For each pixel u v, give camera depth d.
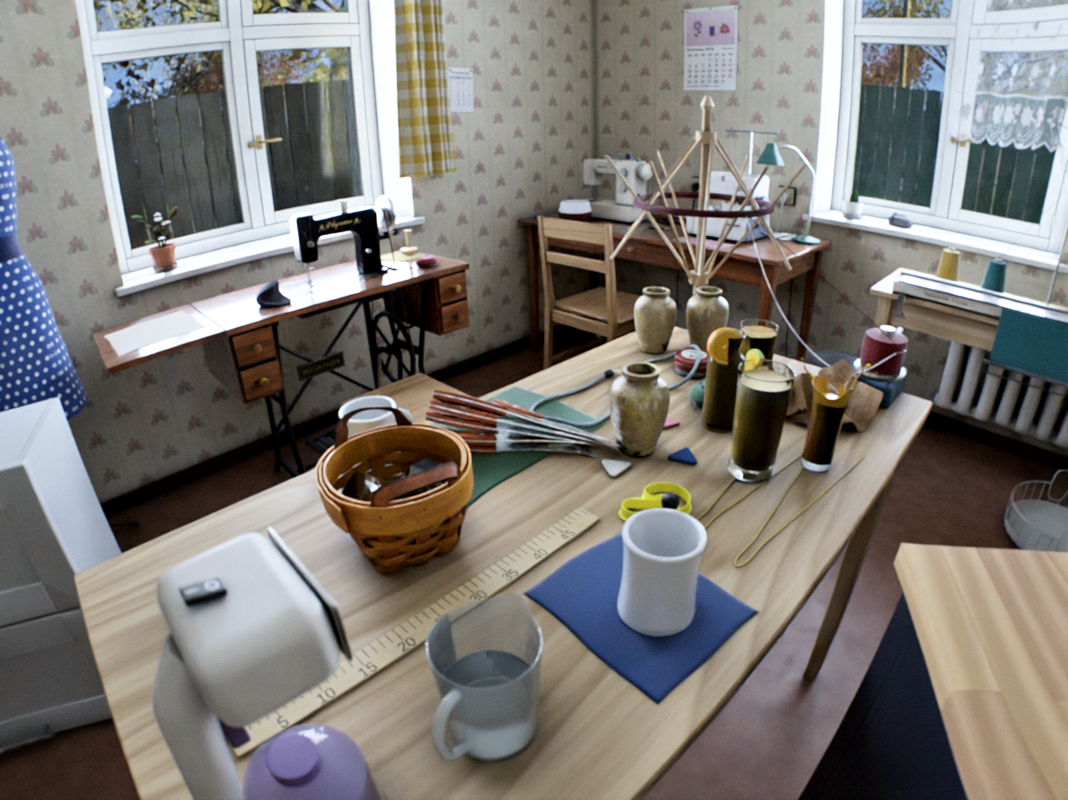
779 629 0.574
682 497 0.793
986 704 0.322
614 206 2.890
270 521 0.772
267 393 1.784
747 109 2.609
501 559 0.691
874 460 0.845
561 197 3.286
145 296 1.945
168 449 2.170
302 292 1.916
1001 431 2.203
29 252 1.598
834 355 2.490
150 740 0.454
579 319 2.565
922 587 0.431
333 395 2.657
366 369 2.742
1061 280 1.851
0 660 1.038
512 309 3.288
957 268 1.881
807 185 2.536
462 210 2.845
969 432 2.306
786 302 2.822
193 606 0.279
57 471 1.122
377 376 2.446
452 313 2.194
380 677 0.543
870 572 1.659
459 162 2.742
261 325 1.684
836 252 2.546
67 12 1.433
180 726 0.272
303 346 2.478
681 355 1.144
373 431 0.751
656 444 0.901
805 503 0.763
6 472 0.932
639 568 0.553
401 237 2.655
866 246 2.431
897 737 0.430
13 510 0.961
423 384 1.954
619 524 0.749
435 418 0.924
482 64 2.641
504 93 2.786
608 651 0.564
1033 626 0.373
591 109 3.232
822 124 2.397
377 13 2.363
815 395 0.791
